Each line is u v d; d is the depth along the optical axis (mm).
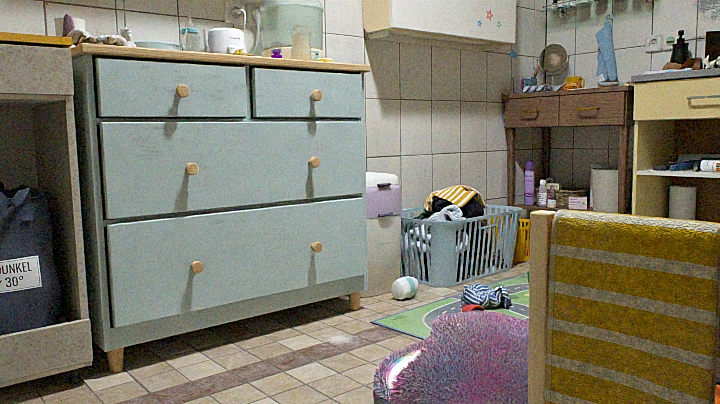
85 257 1570
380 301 2159
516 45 3132
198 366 1578
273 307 1816
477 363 1097
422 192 2763
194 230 1612
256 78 1698
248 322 1942
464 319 1243
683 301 663
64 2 1748
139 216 1541
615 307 725
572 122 2780
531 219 816
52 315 1463
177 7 1964
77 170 1428
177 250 1586
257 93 1704
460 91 2881
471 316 1252
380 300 2173
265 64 1710
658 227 685
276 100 1745
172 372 1541
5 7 1654
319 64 1827
